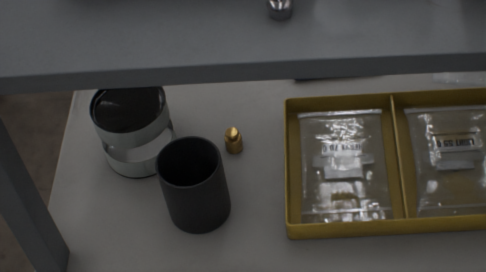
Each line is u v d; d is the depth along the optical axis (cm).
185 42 70.6
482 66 67.5
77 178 108.6
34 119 241.5
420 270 94.0
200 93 116.3
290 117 110.9
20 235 91.2
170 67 69.0
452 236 96.5
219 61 68.6
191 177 103.9
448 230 96.3
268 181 104.9
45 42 72.7
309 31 69.8
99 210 104.7
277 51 68.6
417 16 69.7
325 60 67.7
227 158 108.0
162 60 69.4
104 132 101.1
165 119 103.2
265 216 101.4
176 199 95.3
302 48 68.6
